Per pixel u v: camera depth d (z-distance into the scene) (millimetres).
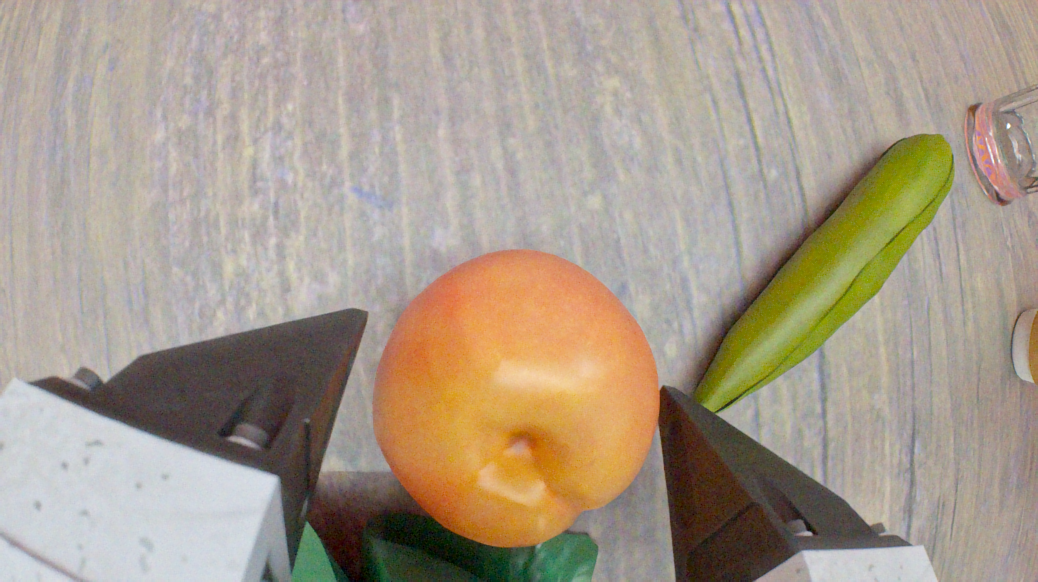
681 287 179
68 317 160
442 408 98
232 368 72
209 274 165
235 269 166
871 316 186
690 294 179
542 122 175
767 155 182
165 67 164
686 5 180
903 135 189
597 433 99
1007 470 196
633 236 177
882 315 186
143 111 163
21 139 157
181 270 164
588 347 98
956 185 192
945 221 191
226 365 72
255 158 167
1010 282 196
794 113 184
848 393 185
